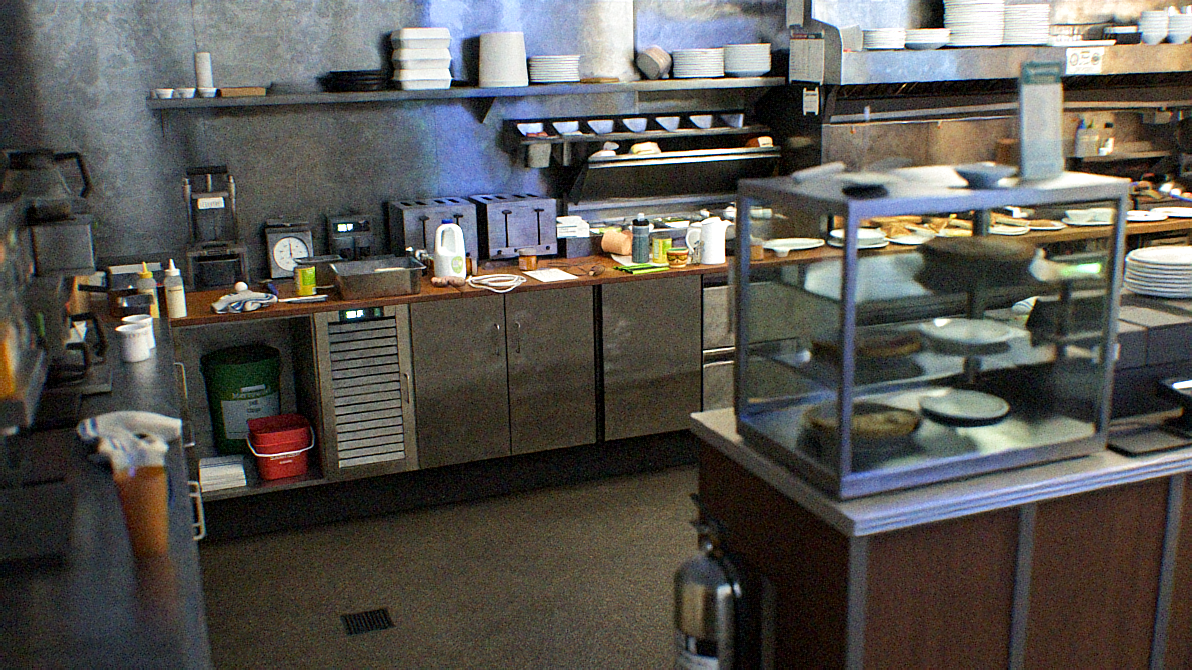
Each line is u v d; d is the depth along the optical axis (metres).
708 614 2.221
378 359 4.161
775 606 2.324
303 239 4.538
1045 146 2.199
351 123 4.747
